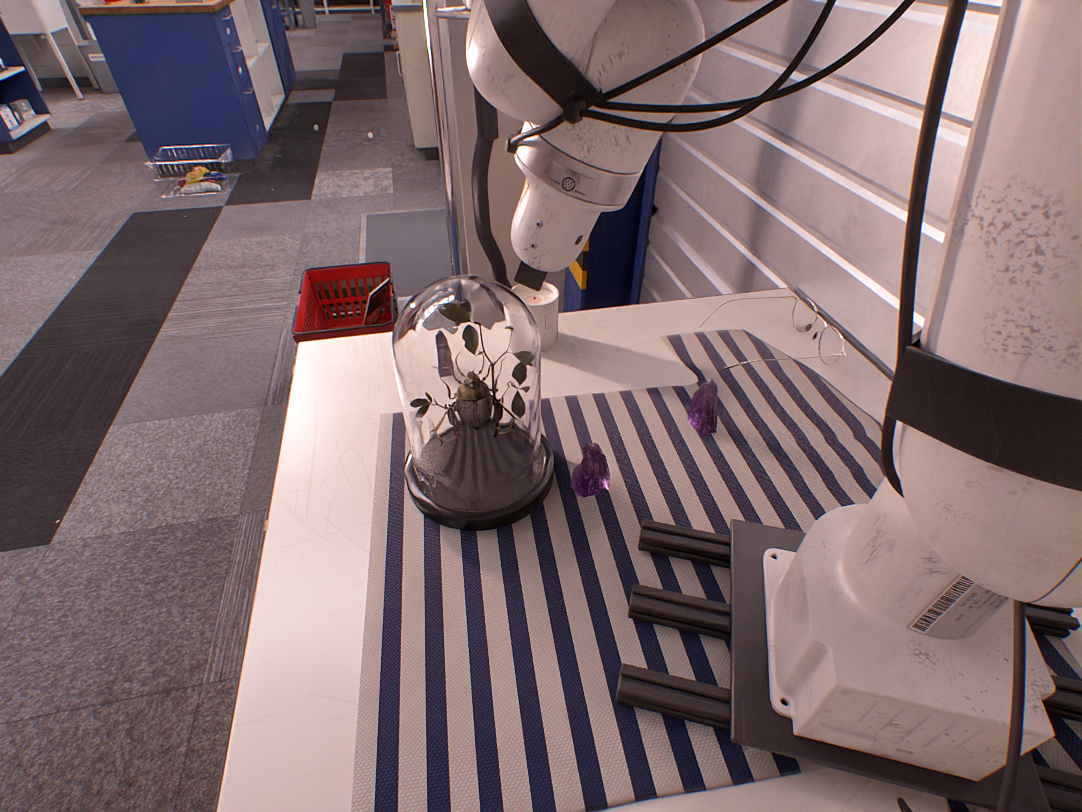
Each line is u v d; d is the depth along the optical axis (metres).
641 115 0.299
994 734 0.294
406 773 0.358
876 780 0.359
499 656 0.415
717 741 0.374
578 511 0.517
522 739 0.374
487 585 0.459
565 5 0.232
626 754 0.368
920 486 0.180
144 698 1.261
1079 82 0.110
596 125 0.300
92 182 3.667
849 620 0.329
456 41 1.207
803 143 0.766
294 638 0.428
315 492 0.535
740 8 0.862
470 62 0.285
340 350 0.709
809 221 0.776
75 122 4.712
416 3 3.458
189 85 3.435
